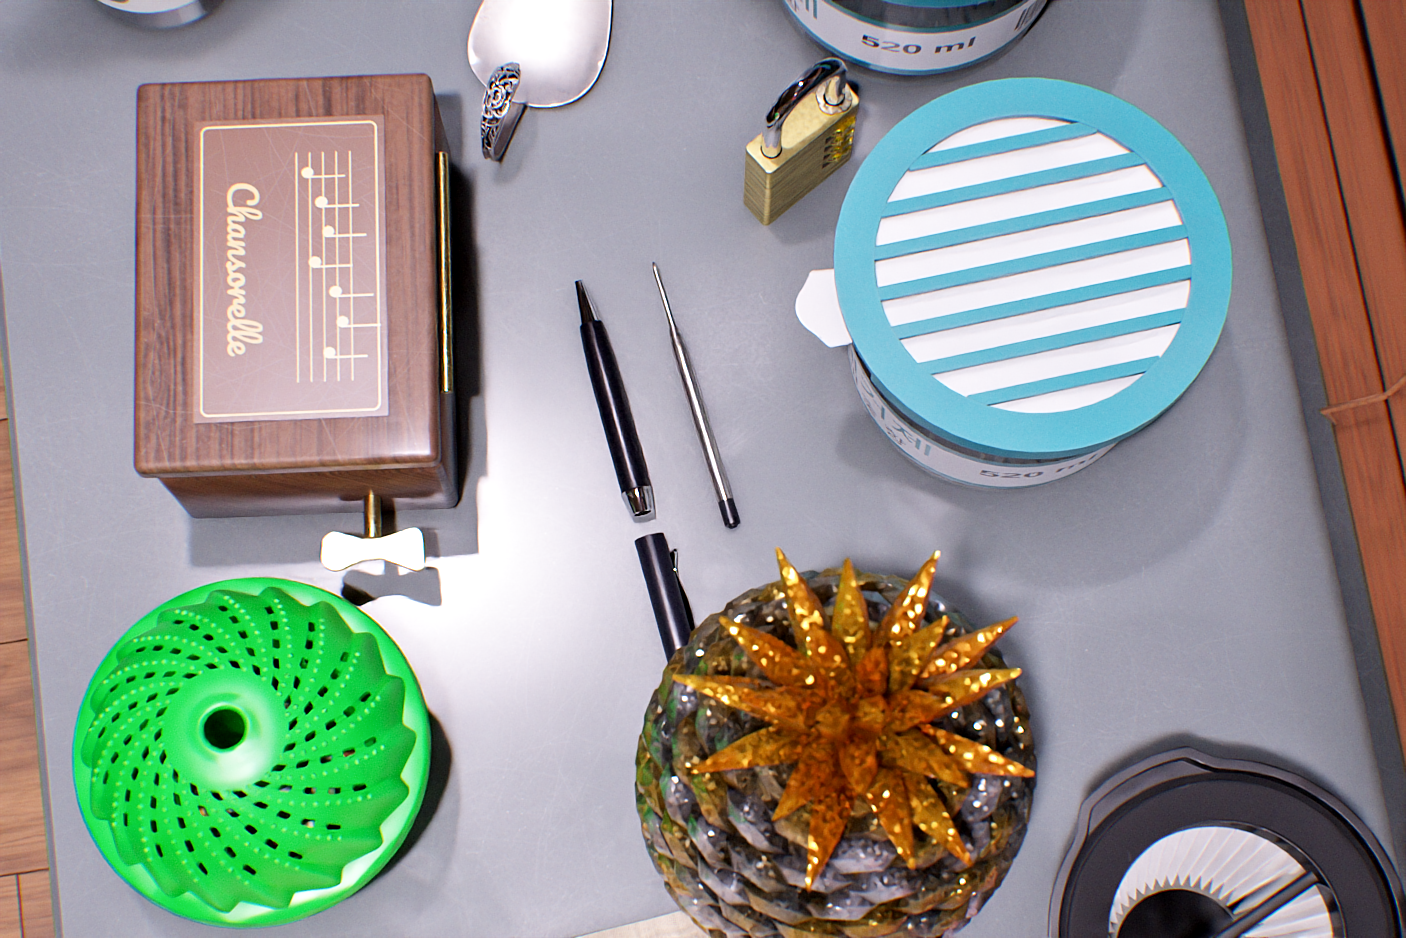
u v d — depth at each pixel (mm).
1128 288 782
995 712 666
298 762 756
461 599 862
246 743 751
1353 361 677
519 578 863
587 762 850
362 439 797
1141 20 910
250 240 811
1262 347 883
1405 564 662
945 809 643
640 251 890
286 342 803
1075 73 905
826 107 844
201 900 785
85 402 877
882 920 672
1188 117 901
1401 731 666
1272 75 703
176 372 801
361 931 837
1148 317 780
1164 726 853
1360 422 676
